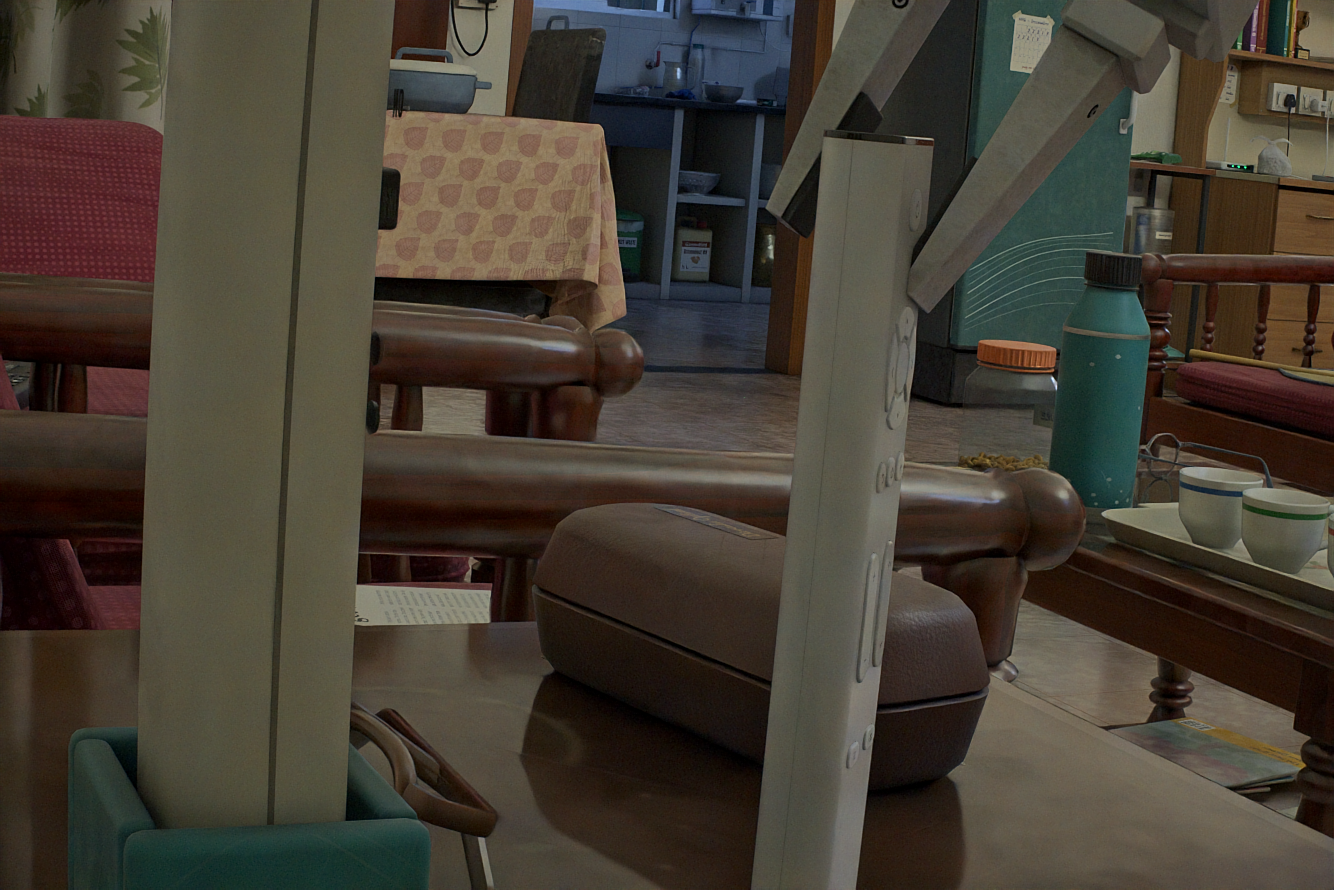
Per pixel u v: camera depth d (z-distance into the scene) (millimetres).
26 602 866
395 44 5712
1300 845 545
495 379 1445
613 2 11265
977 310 6060
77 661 631
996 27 5937
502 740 593
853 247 419
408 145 3507
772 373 6601
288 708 296
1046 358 2042
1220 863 528
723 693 589
